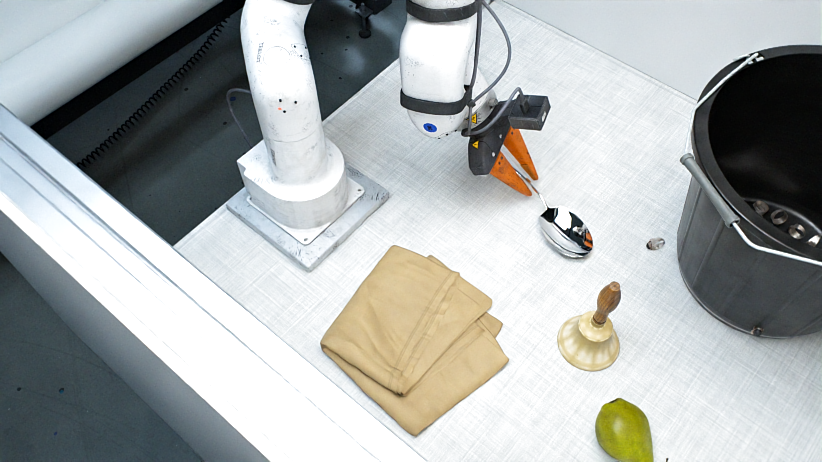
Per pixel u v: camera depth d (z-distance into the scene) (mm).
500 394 945
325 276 1046
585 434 915
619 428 858
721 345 978
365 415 341
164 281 393
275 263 1060
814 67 916
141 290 380
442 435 917
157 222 2193
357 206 1093
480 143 1005
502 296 1024
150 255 392
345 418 341
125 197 2246
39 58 1574
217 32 2648
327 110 2430
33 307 2041
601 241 1071
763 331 948
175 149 2348
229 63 2560
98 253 393
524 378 957
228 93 1043
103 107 2454
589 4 1237
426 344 968
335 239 1061
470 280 1039
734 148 1009
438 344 969
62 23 1681
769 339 981
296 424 340
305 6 933
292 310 1017
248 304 1024
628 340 984
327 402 345
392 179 1140
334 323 978
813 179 1029
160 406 725
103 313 415
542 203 1110
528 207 1107
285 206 1021
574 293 1025
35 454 1814
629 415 868
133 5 1671
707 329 991
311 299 1026
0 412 1875
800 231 1056
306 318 1010
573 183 1130
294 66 867
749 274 855
